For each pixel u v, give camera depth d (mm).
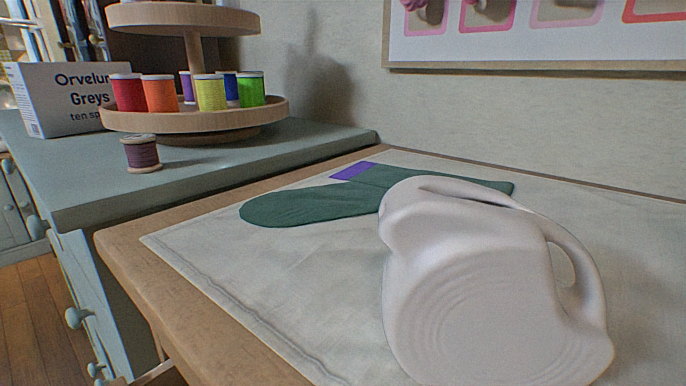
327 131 540
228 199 324
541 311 113
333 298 186
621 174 352
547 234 113
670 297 186
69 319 460
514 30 363
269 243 243
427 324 121
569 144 377
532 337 117
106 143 464
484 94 424
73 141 477
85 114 530
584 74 350
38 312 1366
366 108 559
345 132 532
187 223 274
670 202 311
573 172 382
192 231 261
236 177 371
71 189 296
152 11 373
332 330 164
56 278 1581
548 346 118
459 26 401
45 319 1328
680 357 149
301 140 478
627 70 312
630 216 284
